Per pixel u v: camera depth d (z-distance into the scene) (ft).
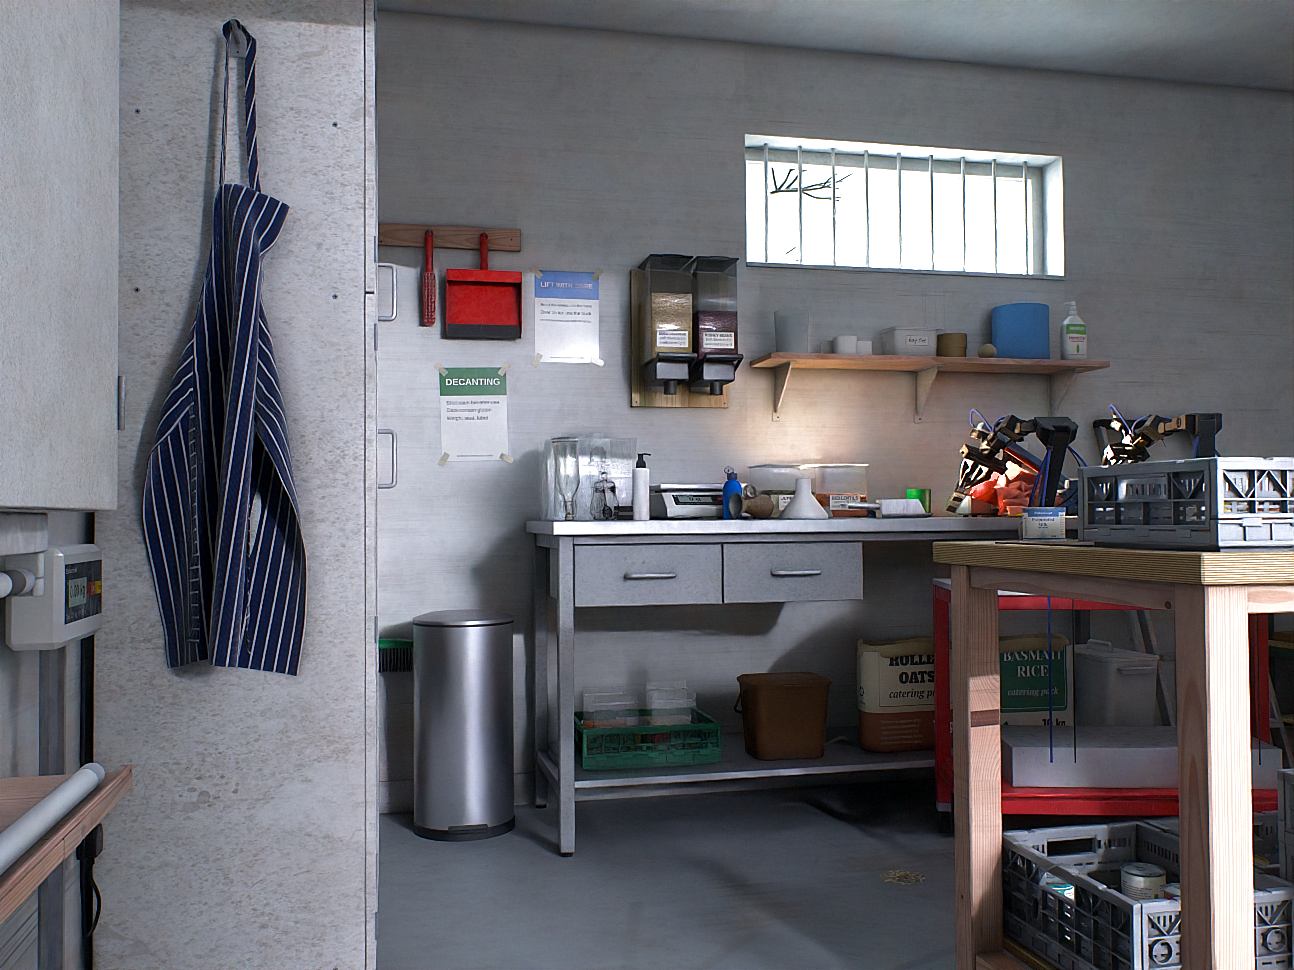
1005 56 13.138
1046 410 13.449
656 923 8.402
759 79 12.752
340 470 6.908
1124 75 13.735
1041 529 6.684
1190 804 4.781
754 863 9.833
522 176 12.126
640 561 10.291
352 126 6.976
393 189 11.821
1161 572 4.858
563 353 12.173
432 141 11.923
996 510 11.918
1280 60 13.313
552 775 10.639
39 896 5.231
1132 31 12.481
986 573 6.450
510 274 11.874
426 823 10.671
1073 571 5.483
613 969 7.554
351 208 6.962
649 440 12.363
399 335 11.797
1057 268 13.679
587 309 12.244
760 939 8.070
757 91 12.743
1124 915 5.640
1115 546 5.436
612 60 12.379
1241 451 14.035
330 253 6.927
